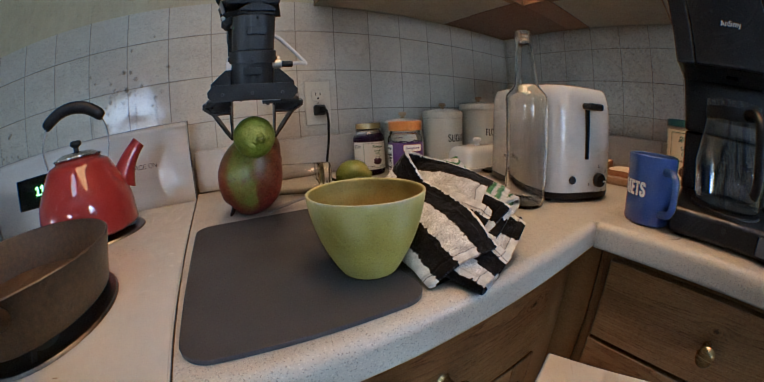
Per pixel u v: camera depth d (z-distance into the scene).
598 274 0.388
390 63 0.843
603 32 0.681
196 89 0.616
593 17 0.619
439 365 0.283
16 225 0.368
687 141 0.313
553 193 0.436
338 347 0.180
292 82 0.378
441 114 0.799
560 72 0.875
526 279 0.262
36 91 0.392
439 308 0.215
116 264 0.288
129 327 0.180
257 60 0.333
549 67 0.909
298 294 0.232
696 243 0.228
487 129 0.870
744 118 0.152
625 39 0.621
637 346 0.304
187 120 0.623
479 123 0.868
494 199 0.279
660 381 0.256
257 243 0.339
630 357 0.315
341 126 0.816
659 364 0.264
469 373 0.319
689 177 0.320
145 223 0.448
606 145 0.411
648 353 0.285
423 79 0.908
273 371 0.159
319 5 0.696
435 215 0.274
